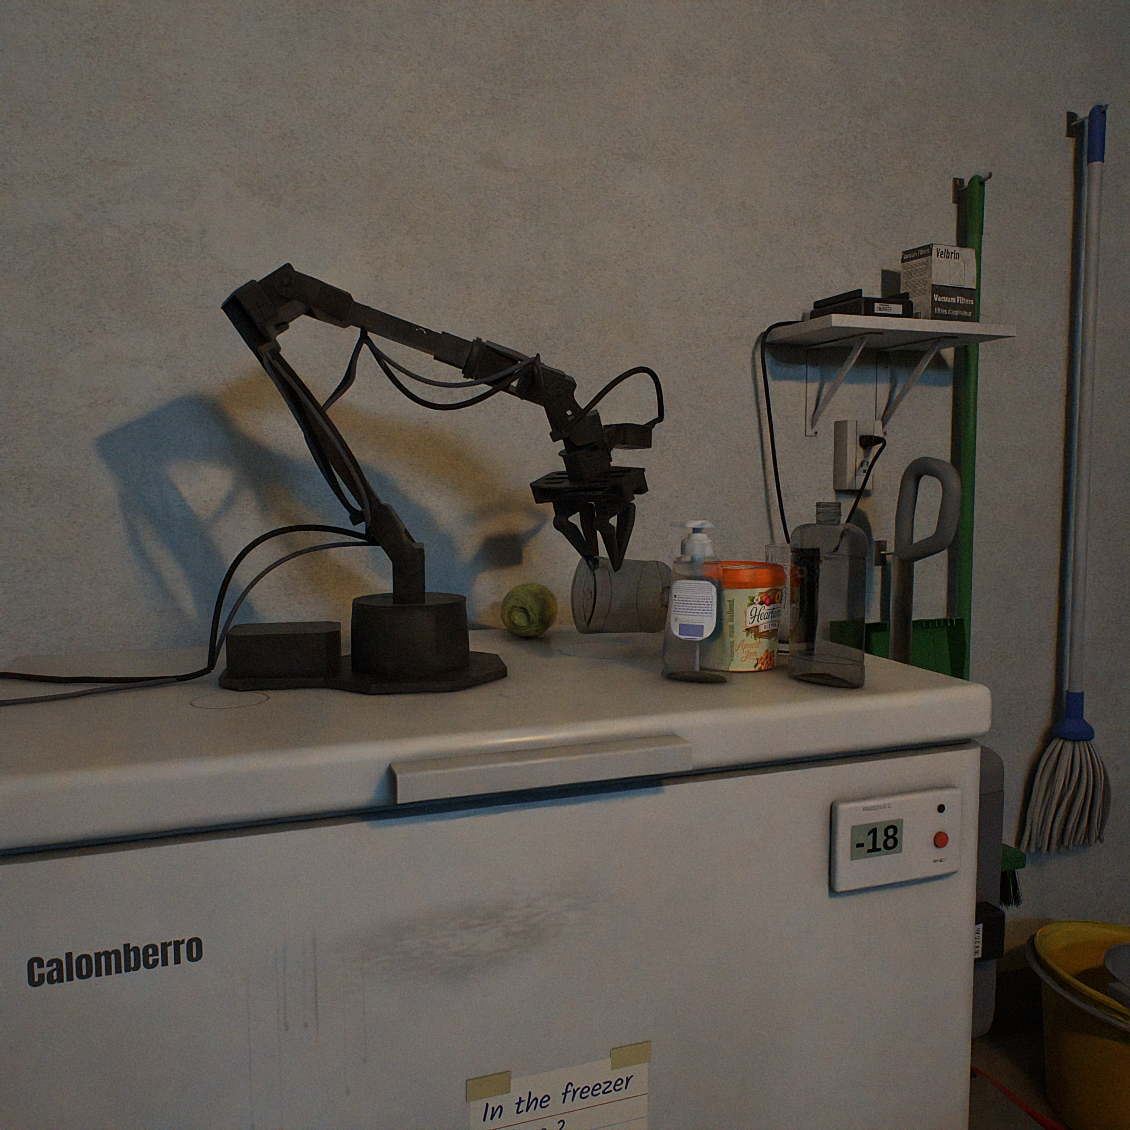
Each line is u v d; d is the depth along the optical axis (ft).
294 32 4.418
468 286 4.771
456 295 4.755
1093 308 5.797
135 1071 2.526
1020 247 5.865
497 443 4.881
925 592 5.828
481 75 4.713
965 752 3.353
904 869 3.247
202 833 2.589
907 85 5.514
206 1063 2.584
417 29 4.597
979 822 4.794
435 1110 2.809
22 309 4.144
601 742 2.870
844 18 5.348
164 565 4.409
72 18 4.123
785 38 5.238
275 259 4.466
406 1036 2.763
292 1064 2.661
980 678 6.017
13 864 2.393
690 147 5.104
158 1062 2.543
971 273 5.241
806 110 5.313
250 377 4.469
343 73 4.502
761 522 5.418
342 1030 2.700
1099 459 6.200
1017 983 6.312
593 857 2.914
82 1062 2.481
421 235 4.677
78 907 2.450
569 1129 2.956
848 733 3.170
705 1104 3.113
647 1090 3.036
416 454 4.750
